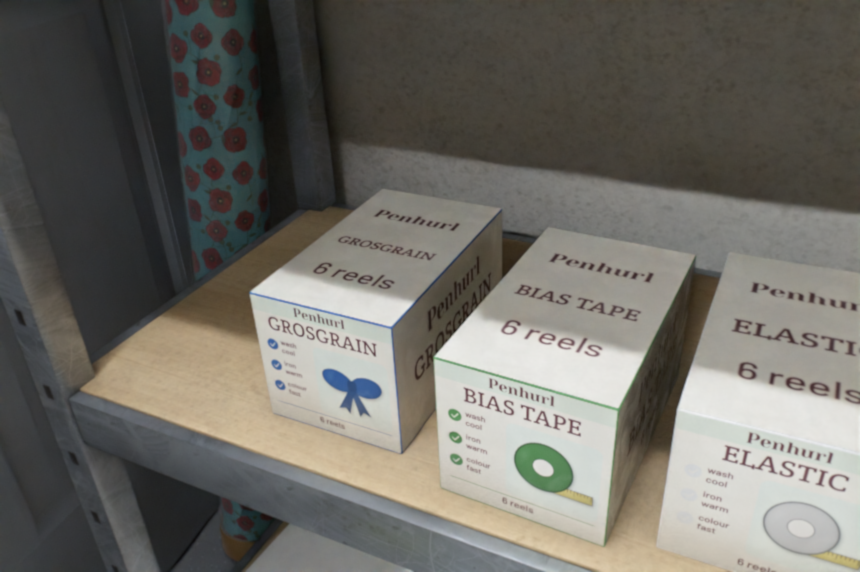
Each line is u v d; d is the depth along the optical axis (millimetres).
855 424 424
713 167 779
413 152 932
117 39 898
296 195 1051
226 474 607
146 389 668
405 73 885
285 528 954
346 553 918
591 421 458
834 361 472
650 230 843
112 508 737
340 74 926
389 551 557
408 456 584
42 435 875
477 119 872
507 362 486
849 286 544
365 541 565
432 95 883
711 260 828
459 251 613
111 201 922
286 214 1077
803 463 423
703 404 444
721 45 721
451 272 601
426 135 913
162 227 1022
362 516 552
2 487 829
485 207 679
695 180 794
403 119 916
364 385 566
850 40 673
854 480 415
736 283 554
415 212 677
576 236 625
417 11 842
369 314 540
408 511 539
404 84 893
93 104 873
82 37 845
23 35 775
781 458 428
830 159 727
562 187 866
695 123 766
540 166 865
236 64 848
